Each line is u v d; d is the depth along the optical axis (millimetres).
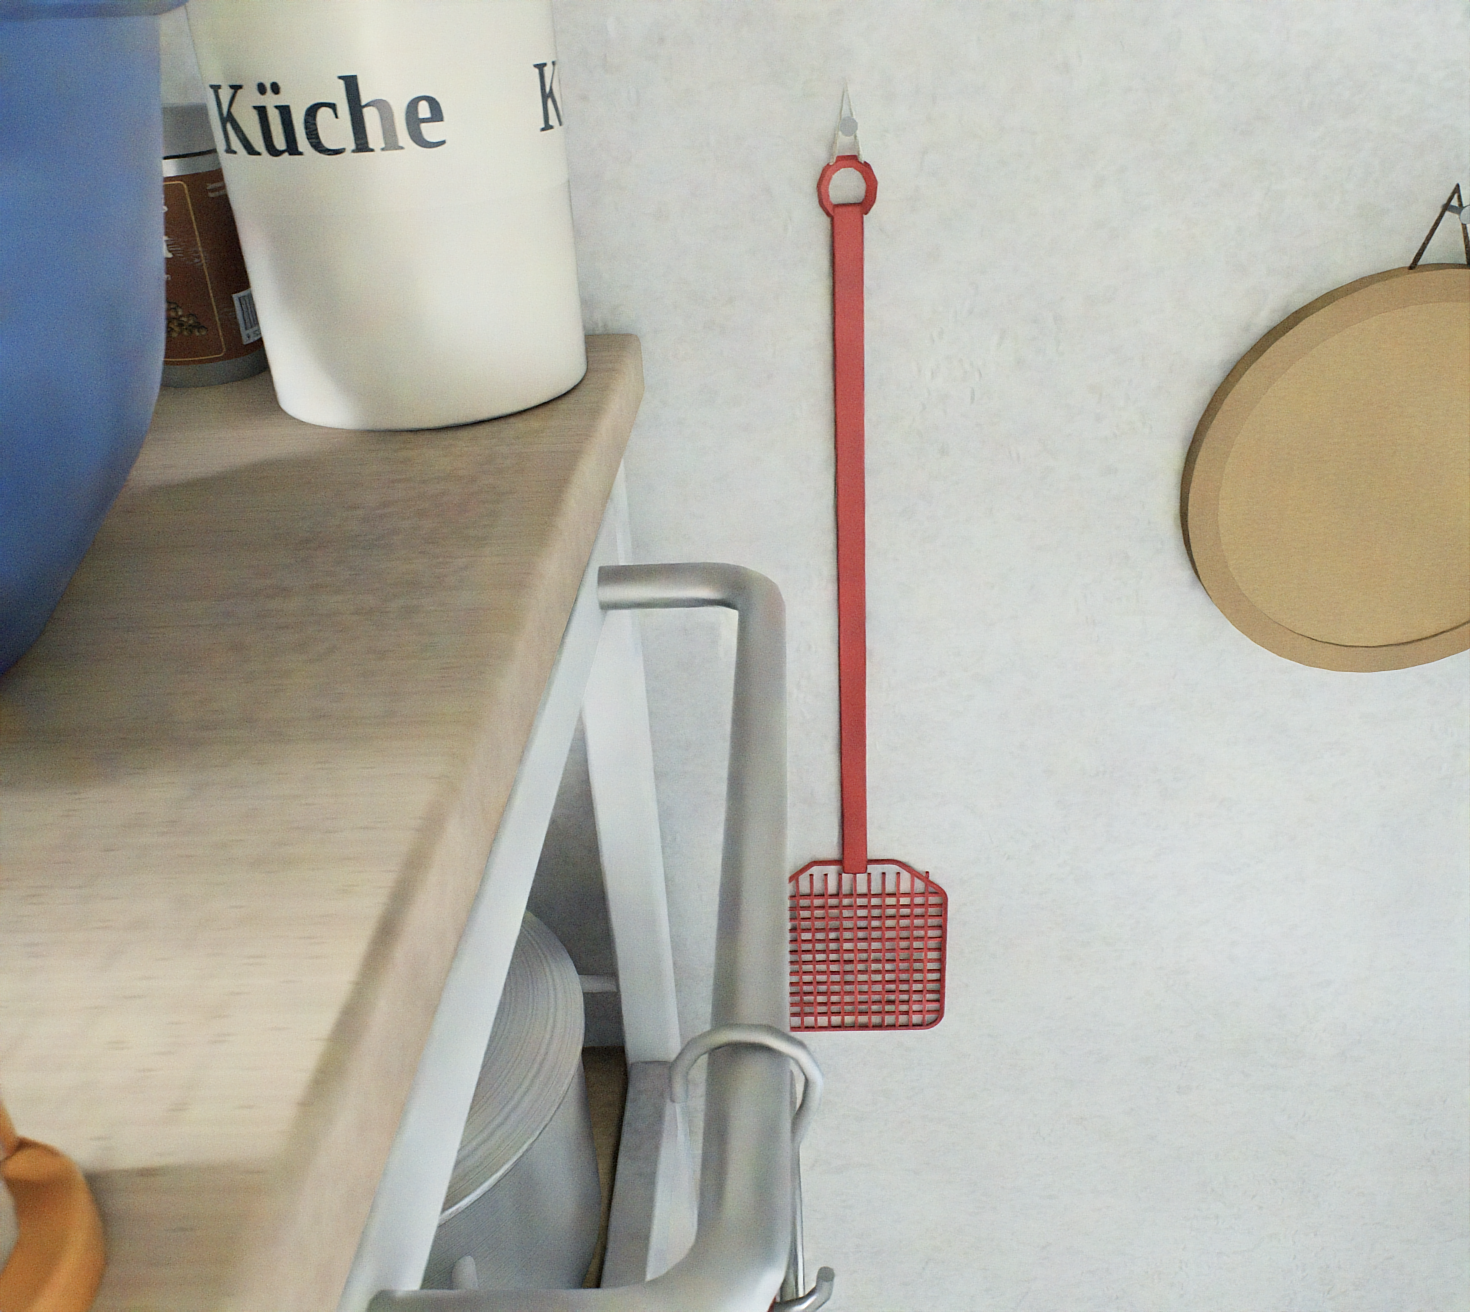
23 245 190
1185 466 513
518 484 338
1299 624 535
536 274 381
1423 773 581
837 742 582
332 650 256
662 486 527
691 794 598
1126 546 533
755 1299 197
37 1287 121
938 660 561
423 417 379
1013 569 540
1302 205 468
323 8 327
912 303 489
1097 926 628
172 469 365
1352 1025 652
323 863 192
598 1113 605
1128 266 480
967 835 604
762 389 507
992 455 516
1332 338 479
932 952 638
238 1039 160
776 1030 237
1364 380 486
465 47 342
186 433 396
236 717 233
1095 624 551
